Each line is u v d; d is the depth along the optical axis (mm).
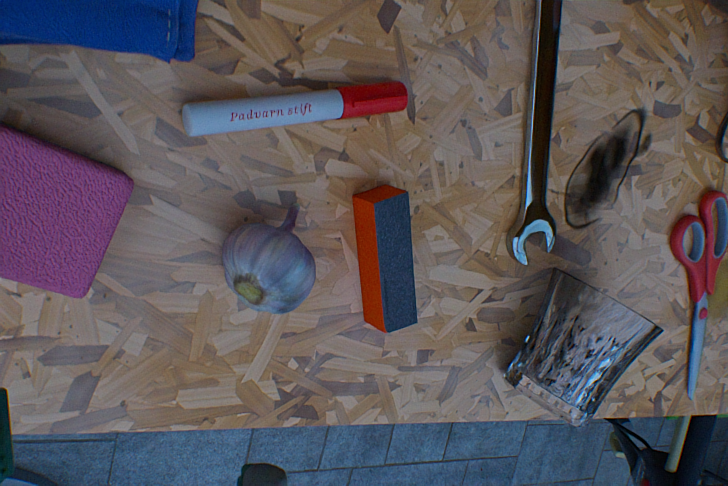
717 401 749
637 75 559
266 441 1627
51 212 326
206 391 424
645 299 636
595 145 552
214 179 394
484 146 493
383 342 487
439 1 444
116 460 1443
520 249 523
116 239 374
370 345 482
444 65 458
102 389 389
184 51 354
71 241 334
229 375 429
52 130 345
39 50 333
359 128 436
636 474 1120
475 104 480
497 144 499
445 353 521
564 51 511
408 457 1882
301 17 398
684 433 1019
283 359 447
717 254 662
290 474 1687
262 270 367
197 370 417
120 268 378
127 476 1464
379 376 493
